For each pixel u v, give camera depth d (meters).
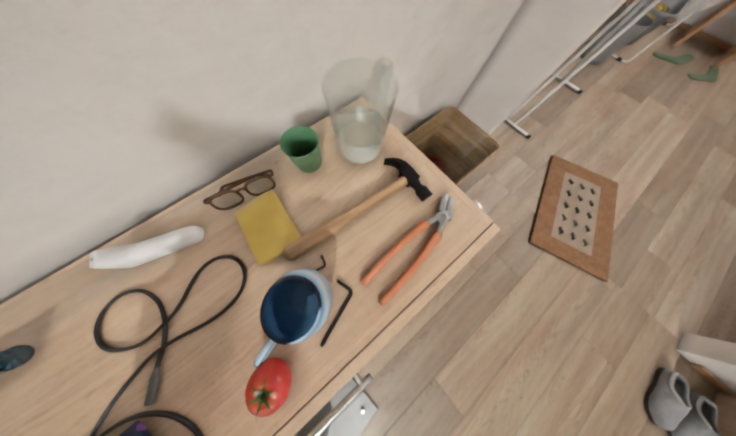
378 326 0.279
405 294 0.295
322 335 0.274
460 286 0.974
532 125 1.363
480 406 0.805
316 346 0.270
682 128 1.369
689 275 1.003
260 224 0.308
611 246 1.039
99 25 0.170
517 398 0.815
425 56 0.512
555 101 1.451
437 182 0.366
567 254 1.021
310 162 0.331
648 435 0.774
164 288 0.294
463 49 0.613
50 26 0.156
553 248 1.032
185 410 0.243
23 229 0.248
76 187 0.249
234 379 0.255
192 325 0.277
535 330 0.907
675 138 1.335
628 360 0.866
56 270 0.318
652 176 1.221
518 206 1.137
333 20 0.293
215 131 0.309
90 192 0.264
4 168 0.198
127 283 0.296
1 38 0.148
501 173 1.217
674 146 1.310
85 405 0.244
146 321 0.278
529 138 1.321
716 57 1.670
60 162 0.222
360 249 0.319
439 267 0.310
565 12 0.575
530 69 0.718
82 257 0.310
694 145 1.315
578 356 0.871
